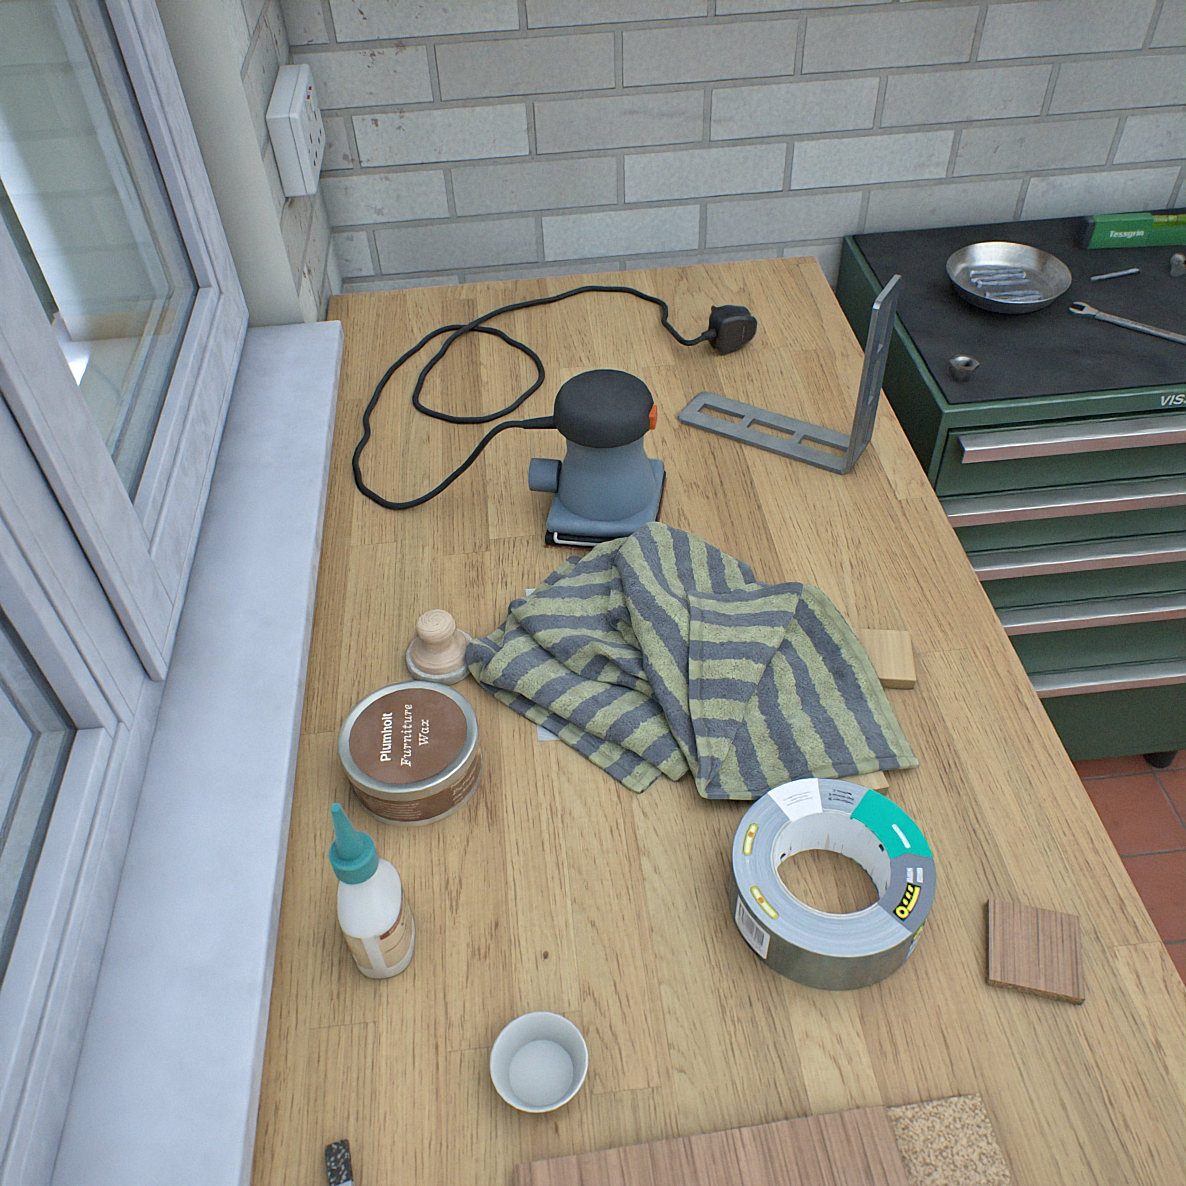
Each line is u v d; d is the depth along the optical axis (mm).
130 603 727
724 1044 674
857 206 1469
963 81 1363
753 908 686
